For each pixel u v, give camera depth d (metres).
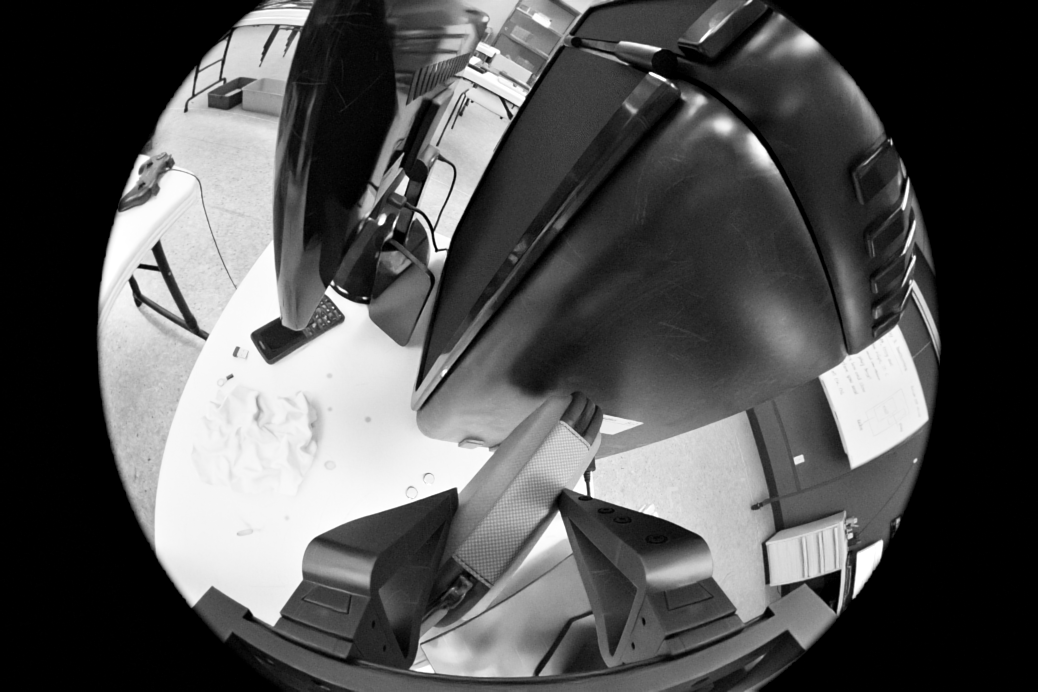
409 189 0.367
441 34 0.176
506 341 0.170
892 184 0.050
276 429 0.273
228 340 0.279
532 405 0.232
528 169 0.205
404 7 0.097
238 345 0.285
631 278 0.115
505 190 0.253
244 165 1.005
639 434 0.315
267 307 0.329
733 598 1.282
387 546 0.059
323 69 0.089
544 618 0.284
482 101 1.812
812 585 1.352
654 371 0.183
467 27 0.242
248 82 1.150
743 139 0.067
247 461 0.237
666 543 0.059
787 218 0.084
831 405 1.630
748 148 0.068
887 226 0.064
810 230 0.091
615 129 0.091
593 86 0.141
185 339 0.619
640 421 0.274
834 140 0.052
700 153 0.076
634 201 0.096
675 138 0.079
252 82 1.061
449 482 0.357
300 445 0.272
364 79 0.117
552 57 0.271
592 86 0.143
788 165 0.068
